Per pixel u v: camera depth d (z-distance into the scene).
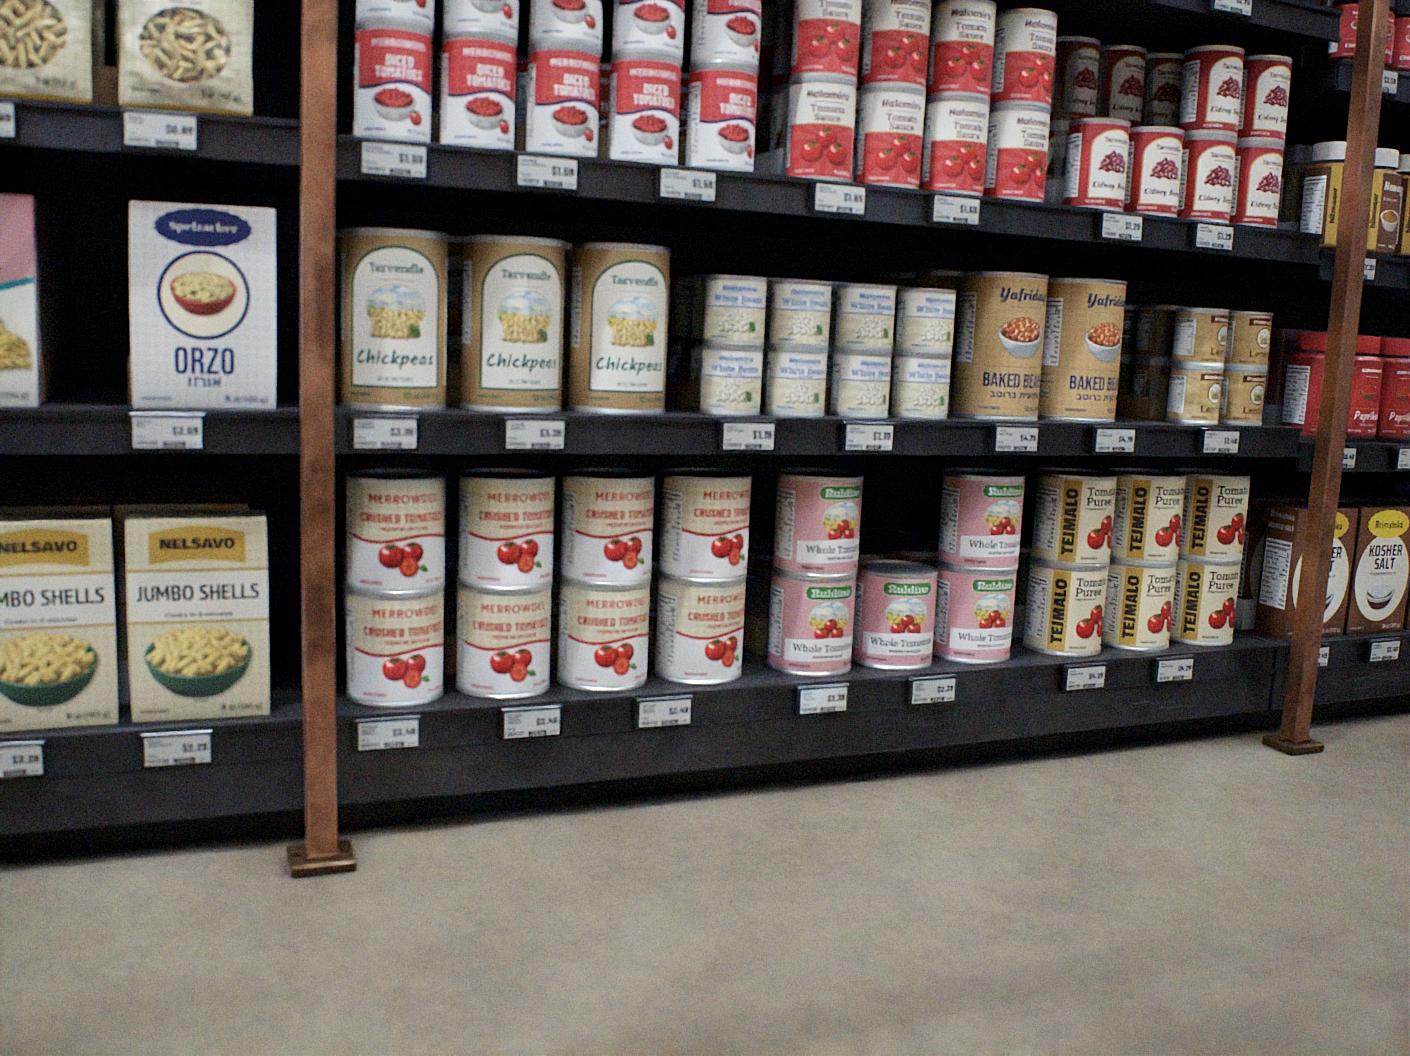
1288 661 1.758
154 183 1.424
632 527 1.366
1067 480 1.601
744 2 1.314
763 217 1.473
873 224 1.498
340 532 1.639
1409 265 1.726
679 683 1.432
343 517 1.637
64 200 1.451
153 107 1.127
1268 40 1.651
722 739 1.428
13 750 1.137
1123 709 1.650
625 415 1.321
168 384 1.164
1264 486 1.990
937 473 1.973
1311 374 1.722
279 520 1.595
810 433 1.409
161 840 1.247
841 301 1.449
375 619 1.282
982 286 1.517
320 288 1.125
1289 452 1.693
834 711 1.469
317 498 1.155
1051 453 1.535
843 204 1.365
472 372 1.300
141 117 1.092
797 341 1.407
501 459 1.705
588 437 1.311
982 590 1.560
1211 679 1.703
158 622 1.195
